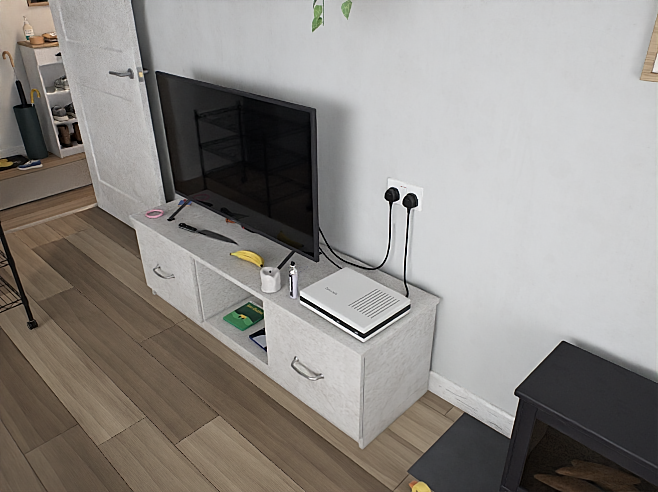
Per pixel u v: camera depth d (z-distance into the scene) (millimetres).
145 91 2666
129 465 1796
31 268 2947
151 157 2816
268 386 2119
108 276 2864
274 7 1953
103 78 2880
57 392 2102
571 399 1325
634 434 1227
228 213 2266
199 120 2164
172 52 2535
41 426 1950
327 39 1829
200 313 2361
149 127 2746
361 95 1813
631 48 1207
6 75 4342
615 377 1392
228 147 2087
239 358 2268
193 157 2304
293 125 1771
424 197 1779
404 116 1718
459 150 1619
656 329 1395
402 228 1900
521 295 1649
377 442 1870
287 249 2177
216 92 2011
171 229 2349
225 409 2014
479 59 1470
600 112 1301
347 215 2080
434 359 2026
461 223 1711
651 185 1280
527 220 1543
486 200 1616
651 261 1342
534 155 1458
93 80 2978
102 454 1838
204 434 1909
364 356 1615
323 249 2174
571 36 1286
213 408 2019
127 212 3318
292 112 1751
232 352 2303
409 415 1978
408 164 1777
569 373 1407
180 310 2565
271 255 2135
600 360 1451
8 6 4195
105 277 2856
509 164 1520
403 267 1966
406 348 1826
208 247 2200
